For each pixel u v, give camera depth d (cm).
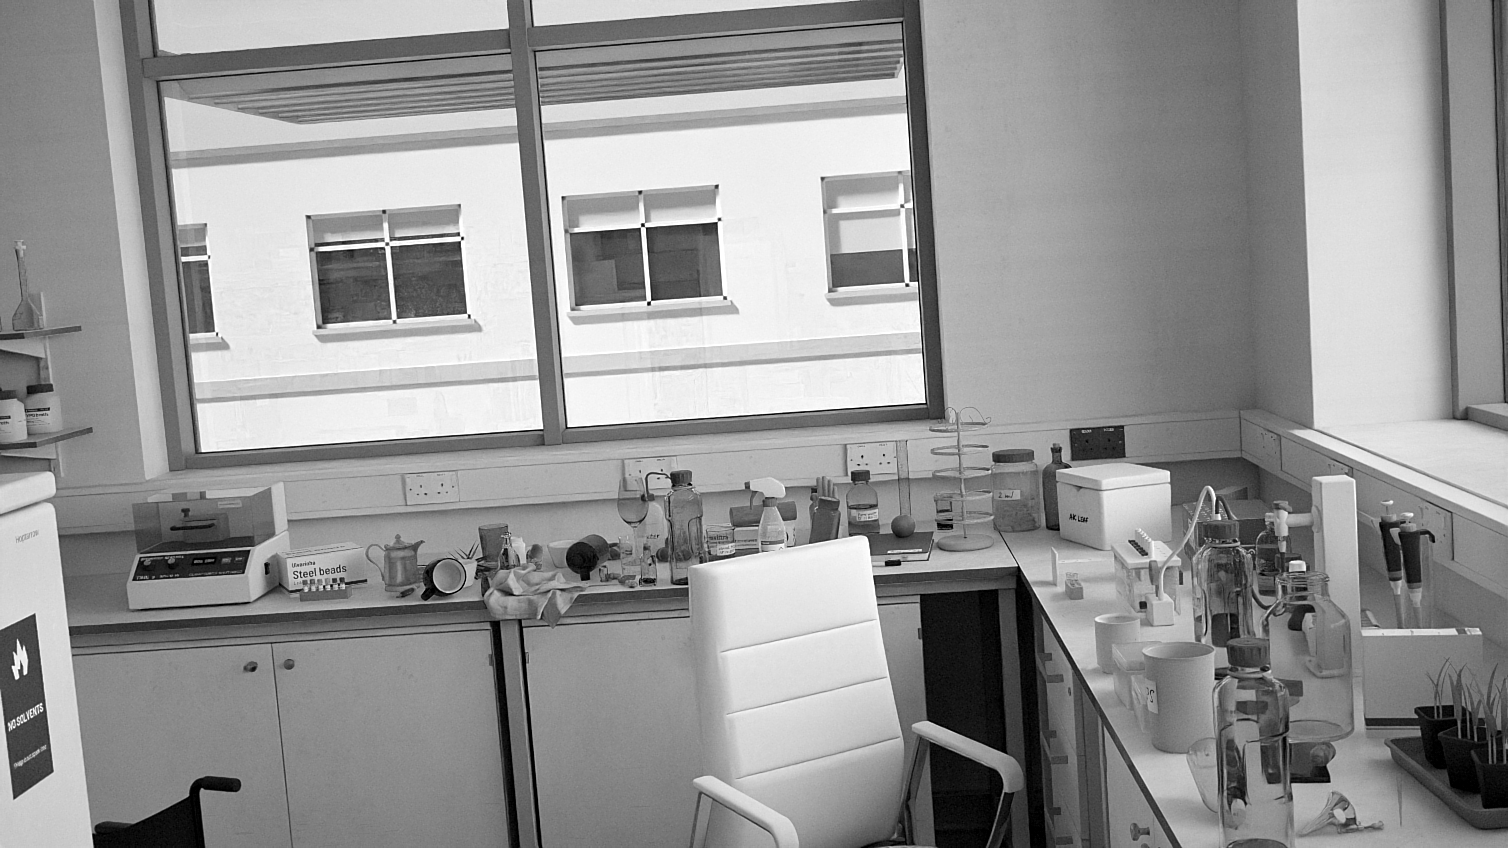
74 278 507.8
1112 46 488.5
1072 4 487.8
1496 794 232.5
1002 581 432.8
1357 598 309.2
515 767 442.9
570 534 509.4
